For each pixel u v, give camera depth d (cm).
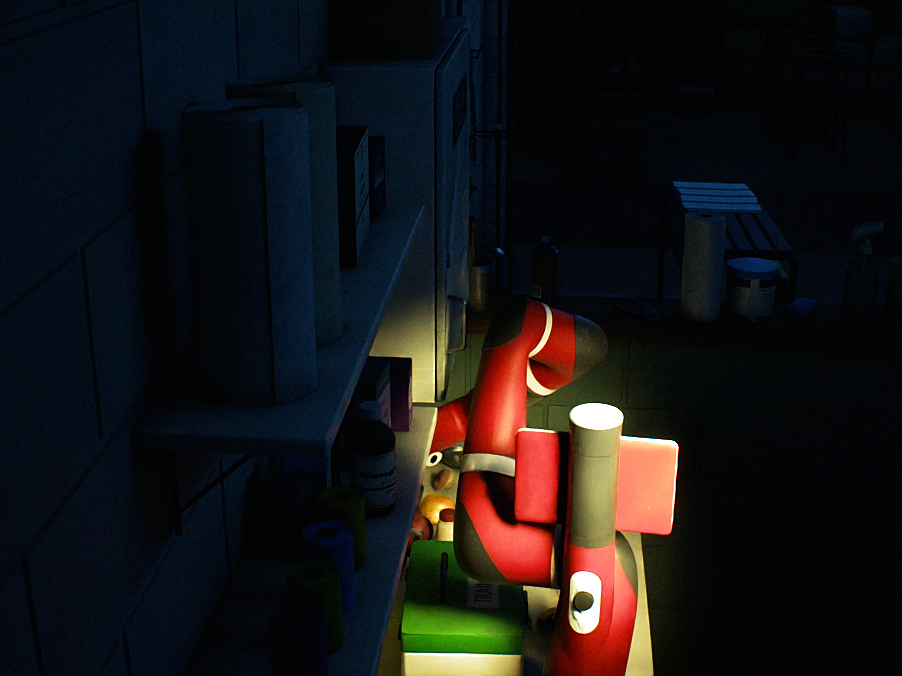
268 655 153.9
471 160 618.3
